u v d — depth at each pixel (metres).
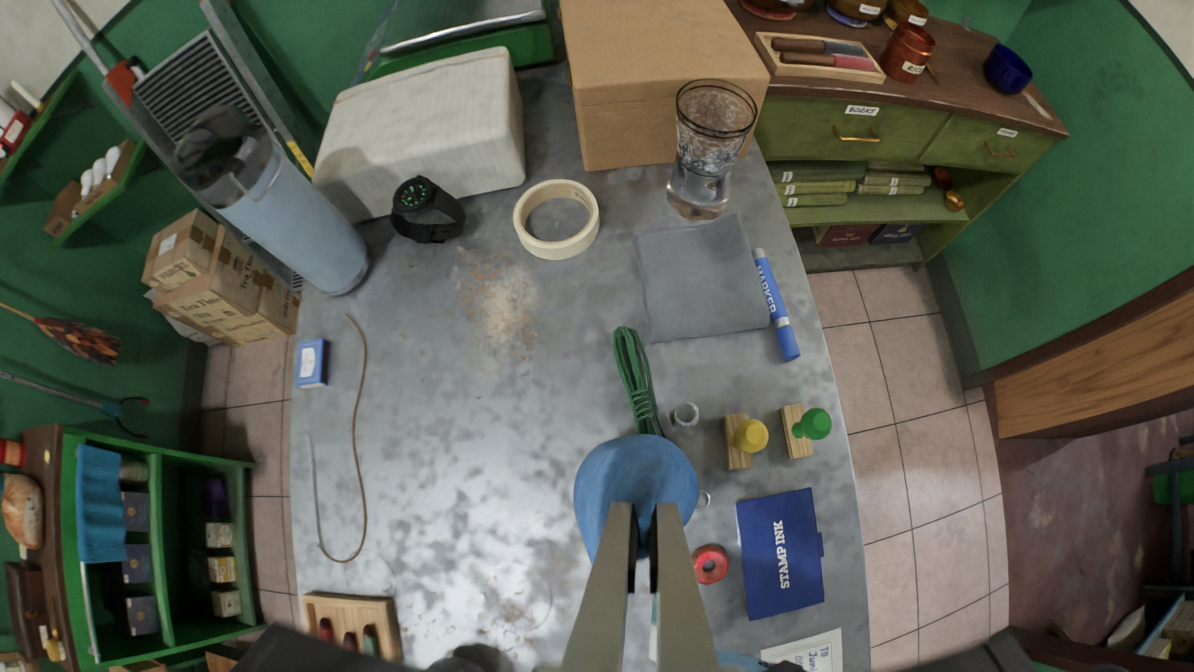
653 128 0.423
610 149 0.450
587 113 0.395
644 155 0.464
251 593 1.068
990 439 1.101
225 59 0.517
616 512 0.132
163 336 1.157
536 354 0.427
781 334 0.403
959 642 0.920
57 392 0.633
